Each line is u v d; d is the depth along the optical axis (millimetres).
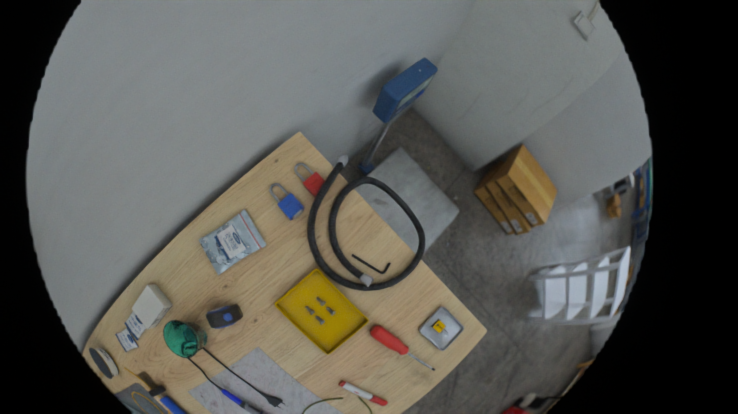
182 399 390
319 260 541
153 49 212
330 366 486
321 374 477
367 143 1566
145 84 239
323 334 506
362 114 1030
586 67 560
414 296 551
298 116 646
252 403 427
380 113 841
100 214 299
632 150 564
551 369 1192
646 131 349
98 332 389
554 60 696
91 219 280
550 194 1228
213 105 380
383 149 1615
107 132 229
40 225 138
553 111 857
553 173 1259
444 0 641
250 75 393
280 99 523
